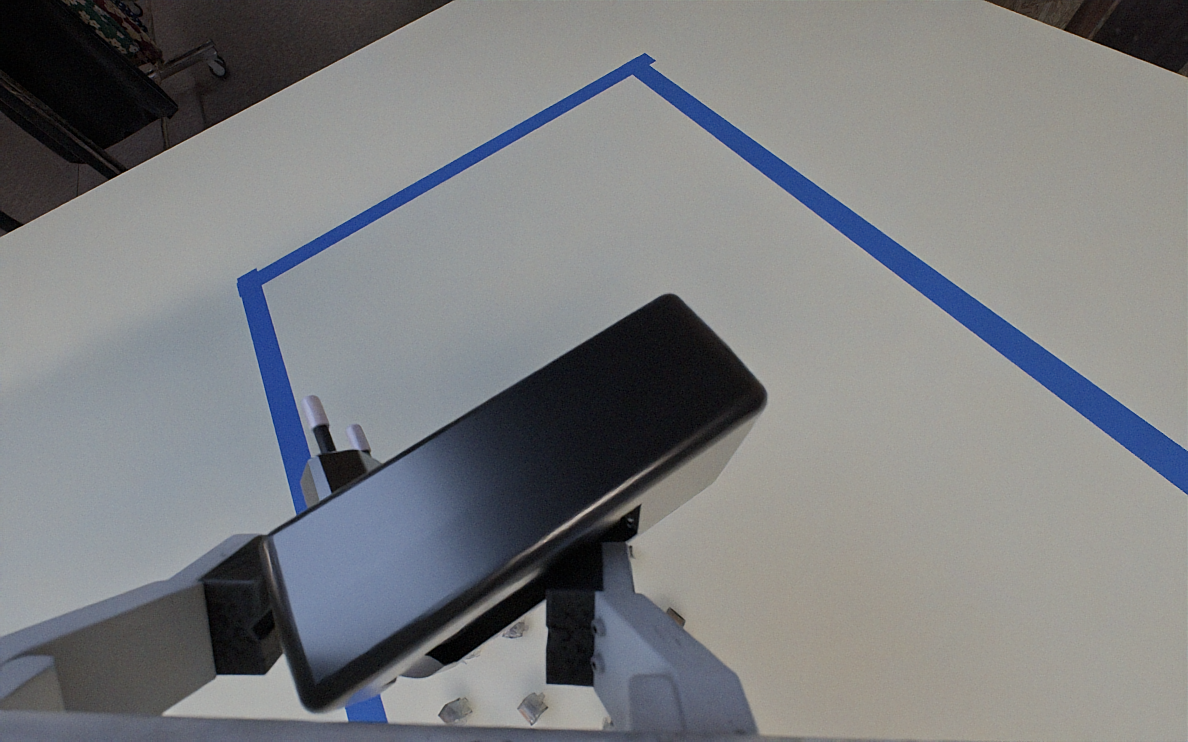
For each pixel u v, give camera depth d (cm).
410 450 7.6
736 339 35.3
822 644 25.9
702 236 40.3
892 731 23.8
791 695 25.2
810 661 25.7
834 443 30.6
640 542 30.1
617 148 47.4
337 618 6.5
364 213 50.2
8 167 244.0
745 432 8.4
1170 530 25.3
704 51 51.9
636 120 48.8
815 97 45.4
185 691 7.4
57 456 42.8
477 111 54.8
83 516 39.2
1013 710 23.3
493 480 7.2
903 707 24.1
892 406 31.0
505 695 27.7
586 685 7.7
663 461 7.2
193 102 238.1
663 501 9.3
